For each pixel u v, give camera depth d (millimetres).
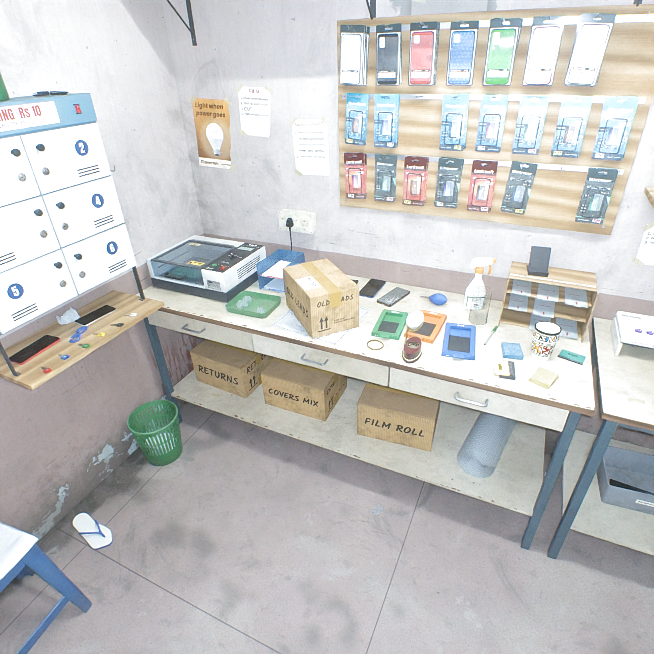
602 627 1476
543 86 1419
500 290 1844
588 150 1454
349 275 2112
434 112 1598
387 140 1685
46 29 1447
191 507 1943
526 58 1365
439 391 1515
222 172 2144
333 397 2119
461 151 1626
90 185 1475
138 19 1757
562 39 1337
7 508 1663
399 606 1564
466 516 1866
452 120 1561
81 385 1869
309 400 2047
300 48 1697
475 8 1402
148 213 2017
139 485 2052
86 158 1441
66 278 1463
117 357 2020
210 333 1886
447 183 1688
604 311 1705
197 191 2270
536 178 1564
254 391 2282
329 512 1904
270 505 1942
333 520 1870
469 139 1594
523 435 1963
